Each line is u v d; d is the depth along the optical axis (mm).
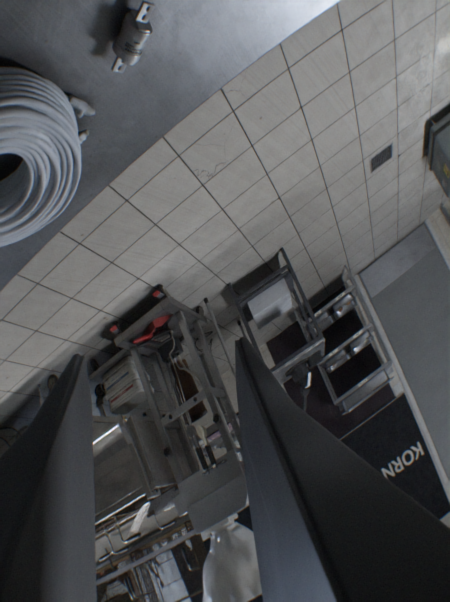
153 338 3133
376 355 4823
